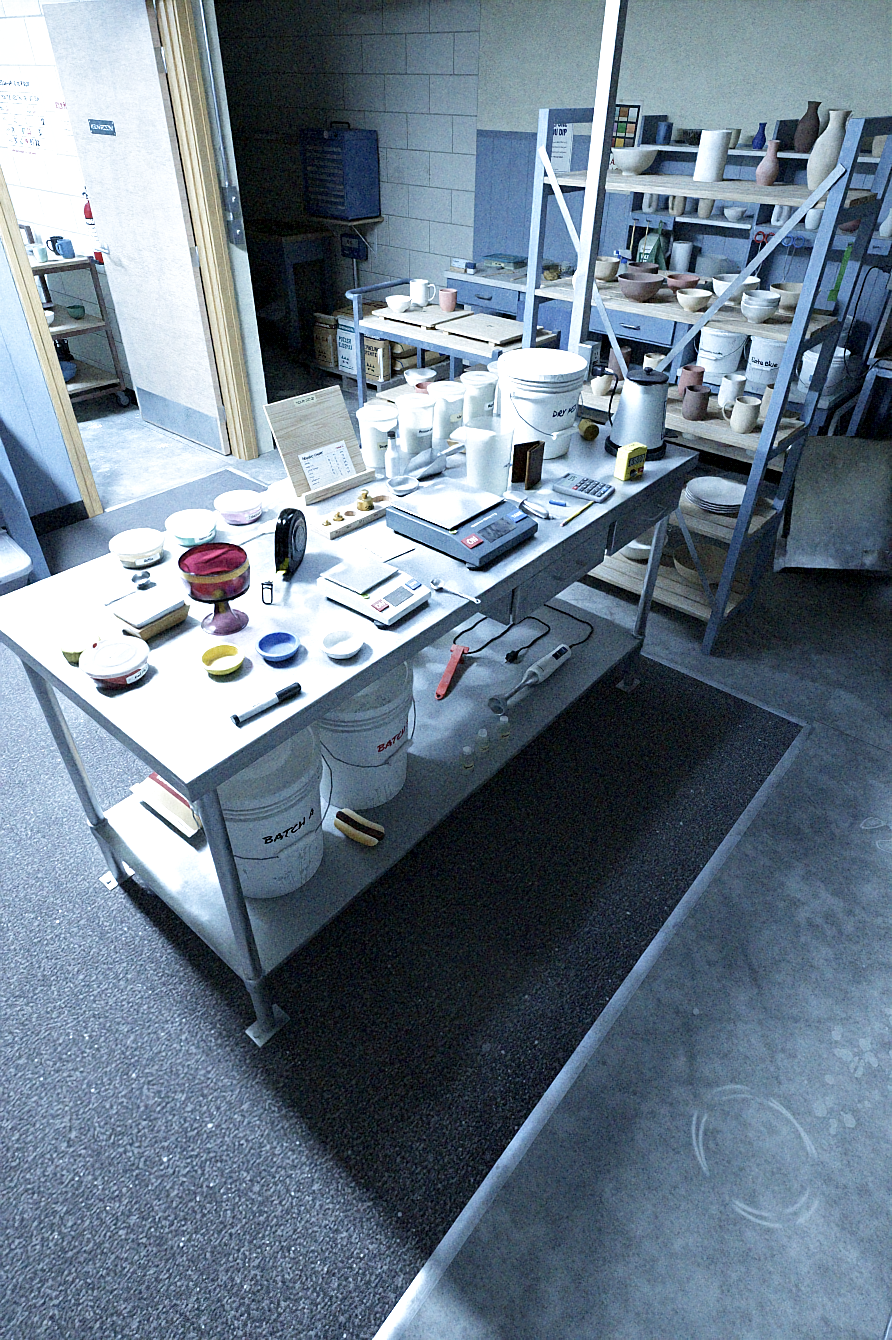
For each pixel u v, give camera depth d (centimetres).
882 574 326.6
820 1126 161.4
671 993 184.4
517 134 457.9
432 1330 134.3
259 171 608.7
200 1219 146.9
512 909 202.6
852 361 392.5
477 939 195.4
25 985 184.2
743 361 403.9
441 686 239.2
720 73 377.4
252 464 435.9
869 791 238.4
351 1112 162.3
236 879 141.2
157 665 139.5
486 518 175.6
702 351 386.0
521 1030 176.8
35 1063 169.7
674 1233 146.0
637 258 426.0
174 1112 162.0
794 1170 154.8
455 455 220.4
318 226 594.8
